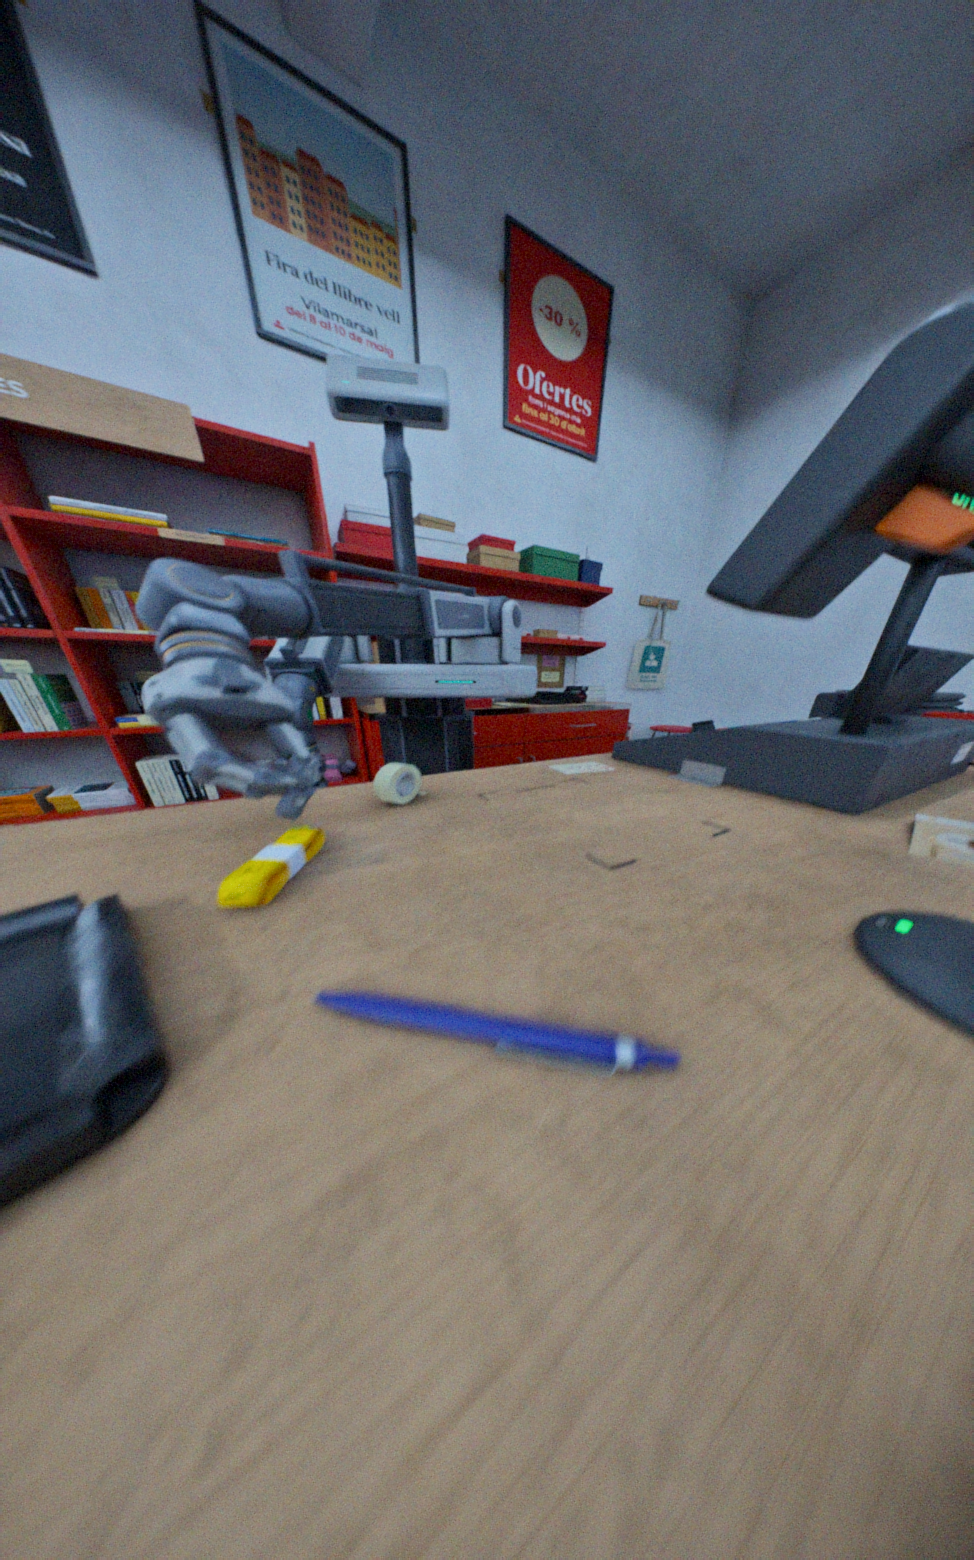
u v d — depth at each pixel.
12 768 1.293
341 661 0.822
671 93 1.252
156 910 0.217
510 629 0.787
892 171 1.441
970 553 0.325
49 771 1.341
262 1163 0.105
